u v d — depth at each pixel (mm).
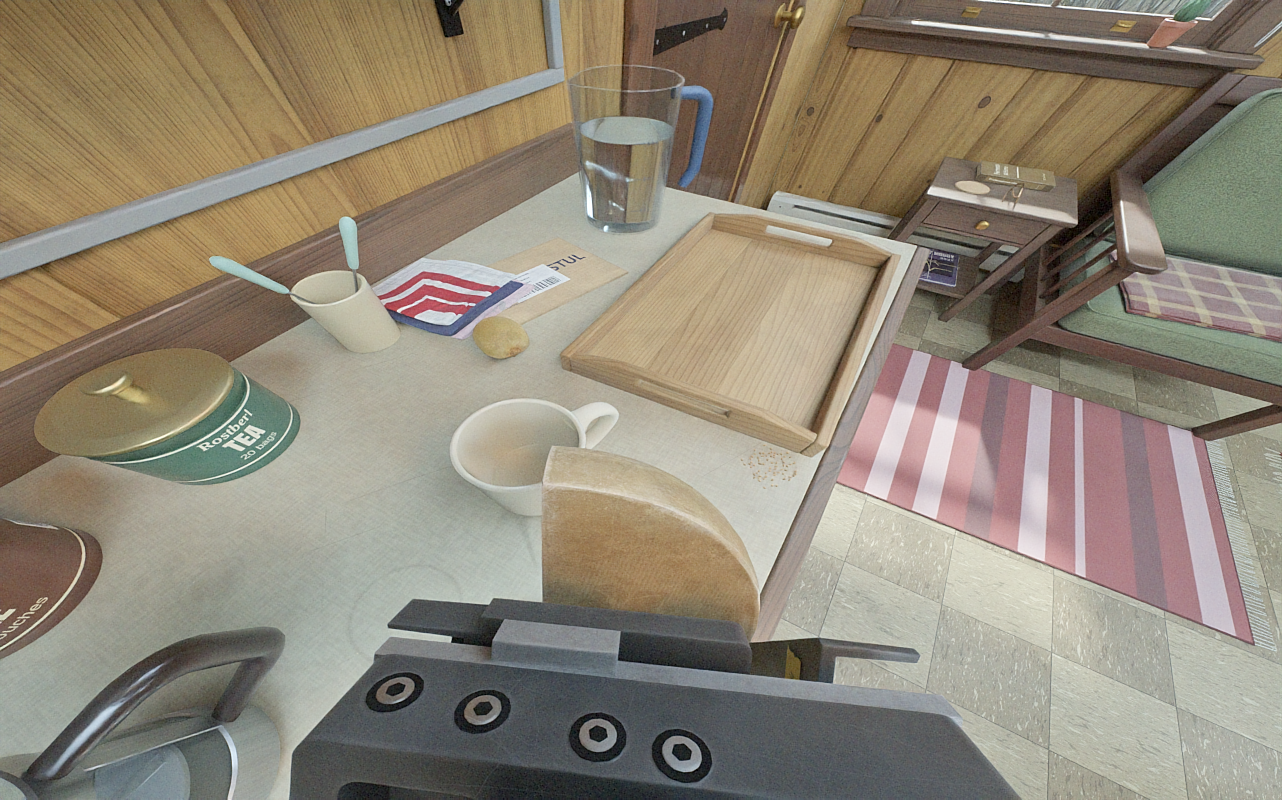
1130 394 1489
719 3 818
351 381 402
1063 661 962
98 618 270
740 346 431
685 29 770
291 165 372
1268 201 1184
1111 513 1192
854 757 62
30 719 237
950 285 1644
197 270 369
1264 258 1259
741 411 340
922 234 1946
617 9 604
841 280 509
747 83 1147
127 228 309
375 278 496
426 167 495
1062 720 893
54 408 274
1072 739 873
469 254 544
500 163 556
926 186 1783
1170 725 891
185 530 308
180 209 327
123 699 157
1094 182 1535
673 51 780
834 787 58
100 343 326
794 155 1915
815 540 1132
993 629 1002
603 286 506
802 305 476
